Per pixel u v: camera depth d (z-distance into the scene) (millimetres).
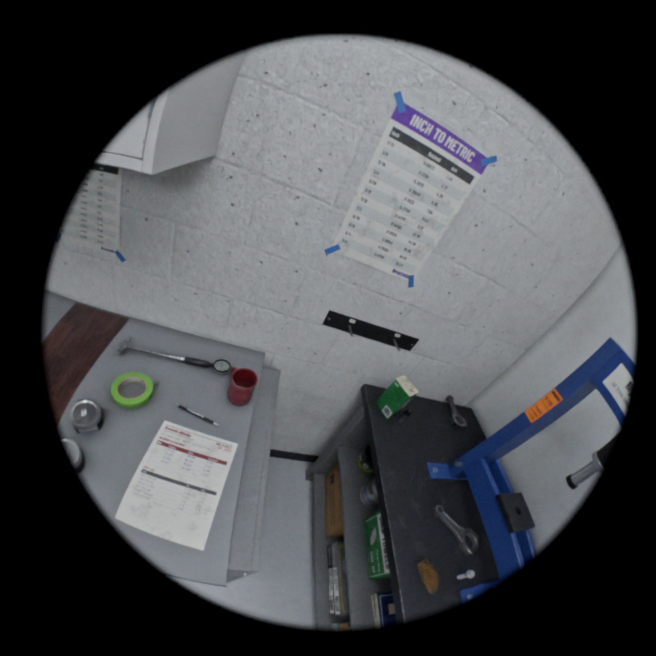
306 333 989
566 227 770
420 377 1208
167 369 797
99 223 659
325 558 1179
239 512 620
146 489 539
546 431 954
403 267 836
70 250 694
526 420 742
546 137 592
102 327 789
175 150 391
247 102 532
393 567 641
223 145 586
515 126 582
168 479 579
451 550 722
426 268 847
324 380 1174
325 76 510
